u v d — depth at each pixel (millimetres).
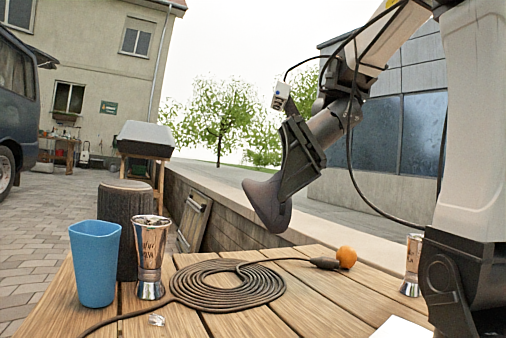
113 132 7511
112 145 7523
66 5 6289
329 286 448
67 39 6409
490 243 143
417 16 255
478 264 144
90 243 251
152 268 324
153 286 325
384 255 674
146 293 318
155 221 366
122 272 344
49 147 6407
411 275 409
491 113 152
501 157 150
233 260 519
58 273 315
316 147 397
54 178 4158
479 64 161
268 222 400
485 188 151
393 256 666
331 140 415
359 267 557
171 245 2114
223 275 450
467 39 169
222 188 1933
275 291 401
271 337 283
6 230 1581
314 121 415
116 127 7553
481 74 159
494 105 150
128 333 239
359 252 694
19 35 5775
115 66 7341
